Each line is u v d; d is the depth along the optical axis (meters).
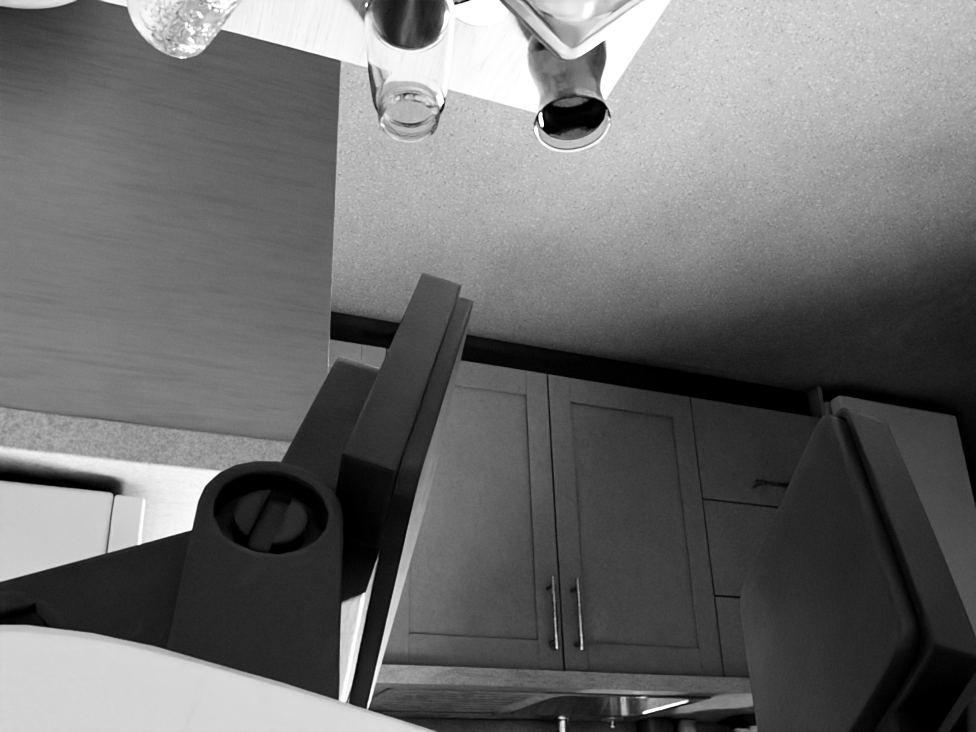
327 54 0.662
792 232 2.250
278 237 1.034
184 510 1.004
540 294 2.468
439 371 0.095
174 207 0.999
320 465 0.089
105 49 1.039
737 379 2.969
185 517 1.025
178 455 0.897
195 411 0.925
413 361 0.093
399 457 0.080
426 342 0.097
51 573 0.070
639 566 2.534
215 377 0.946
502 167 1.998
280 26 0.638
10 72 0.983
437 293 0.107
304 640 0.064
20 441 0.846
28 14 1.018
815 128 1.918
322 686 0.062
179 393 0.926
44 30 1.018
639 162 1.998
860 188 2.101
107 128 1.003
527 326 2.620
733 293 2.495
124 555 0.074
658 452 2.701
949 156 2.003
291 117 1.100
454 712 2.638
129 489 0.941
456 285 0.110
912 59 1.743
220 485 0.075
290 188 1.063
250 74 1.101
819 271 2.410
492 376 2.573
